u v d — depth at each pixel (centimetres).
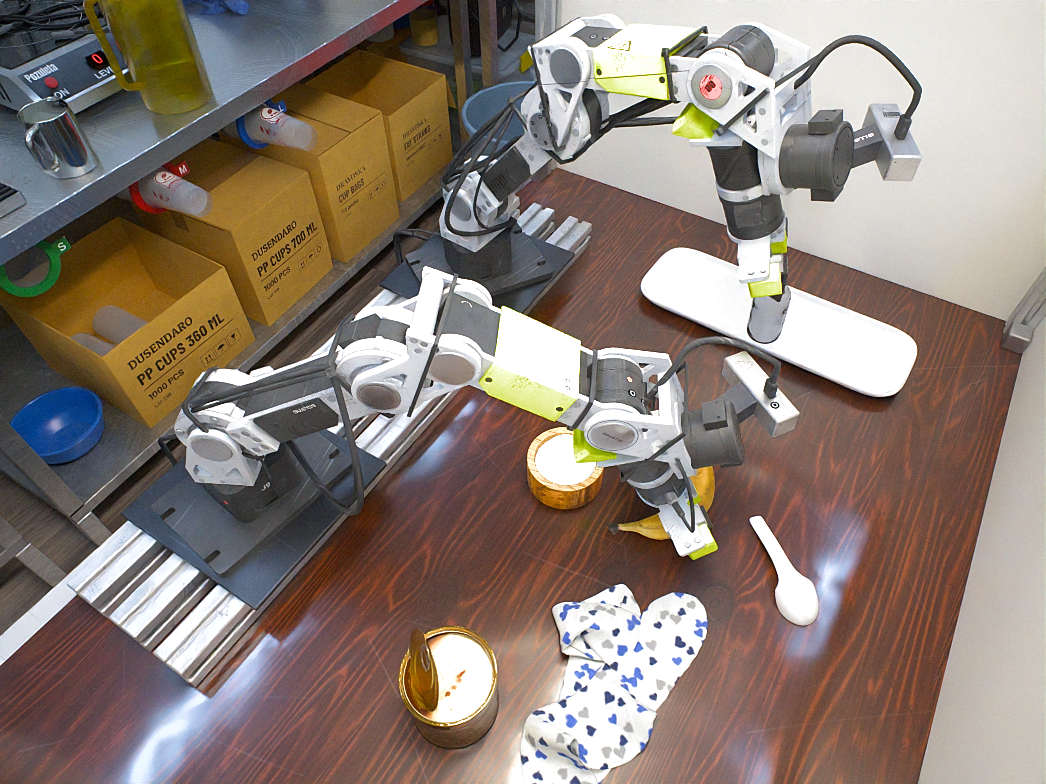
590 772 63.6
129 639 72.6
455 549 78.8
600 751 65.2
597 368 61.3
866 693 68.8
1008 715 53.2
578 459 64.4
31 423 170.7
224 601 71.6
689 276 106.6
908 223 99.4
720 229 115.0
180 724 67.3
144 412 171.1
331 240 210.2
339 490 78.4
